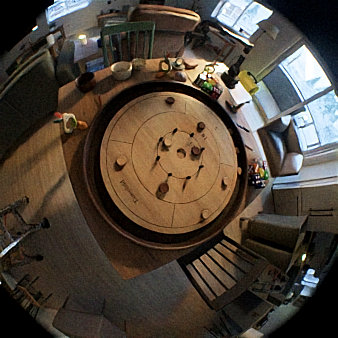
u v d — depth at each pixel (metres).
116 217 0.354
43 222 0.756
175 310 0.942
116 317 0.744
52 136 0.968
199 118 0.446
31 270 0.558
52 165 0.940
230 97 0.555
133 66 0.416
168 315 0.903
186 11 0.382
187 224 0.381
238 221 1.297
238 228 1.286
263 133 1.100
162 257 0.372
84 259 0.878
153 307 0.905
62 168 0.967
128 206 0.351
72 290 0.718
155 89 0.445
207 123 0.451
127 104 0.393
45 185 0.893
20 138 0.824
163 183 0.372
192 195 0.397
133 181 0.364
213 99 0.461
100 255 0.930
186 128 0.426
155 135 0.398
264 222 0.949
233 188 0.438
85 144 0.329
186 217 0.383
